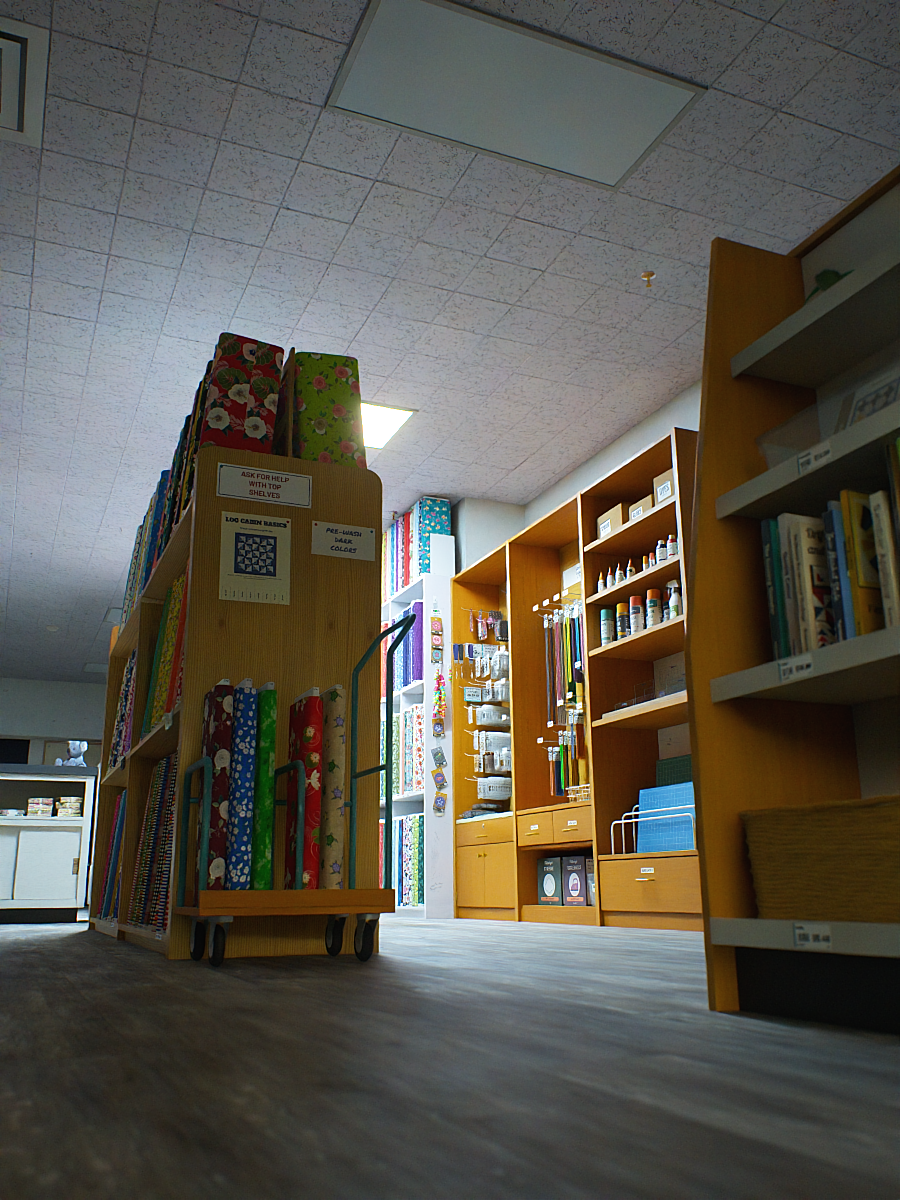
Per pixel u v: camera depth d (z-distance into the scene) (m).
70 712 13.562
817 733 1.758
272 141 3.827
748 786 1.675
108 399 5.824
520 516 7.456
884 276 1.599
